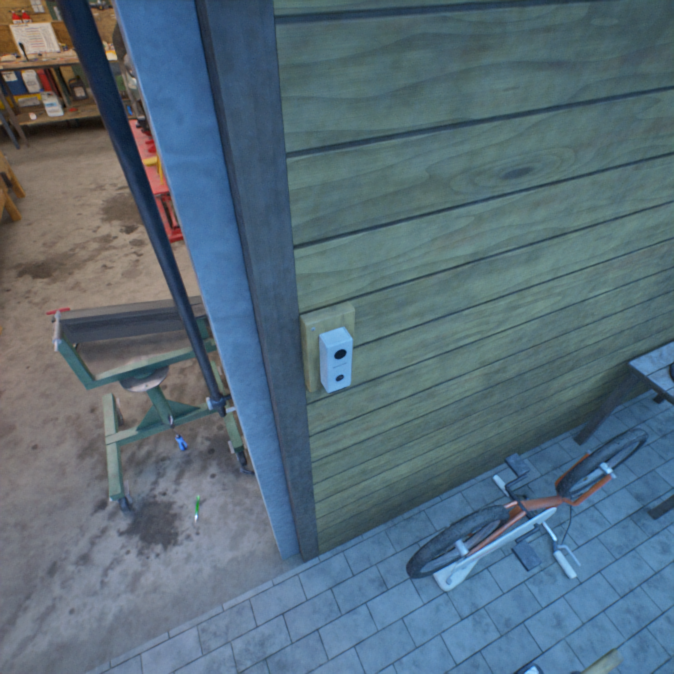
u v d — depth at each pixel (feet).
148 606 5.222
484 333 3.470
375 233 2.212
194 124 1.638
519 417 5.386
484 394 4.356
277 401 2.842
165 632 5.026
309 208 1.933
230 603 5.243
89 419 7.257
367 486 4.670
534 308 3.559
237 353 2.594
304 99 1.600
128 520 5.995
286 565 5.558
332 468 3.948
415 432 4.235
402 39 1.609
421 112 1.853
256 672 4.749
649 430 7.055
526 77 1.970
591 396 6.213
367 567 5.537
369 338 2.816
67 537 5.828
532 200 2.591
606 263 3.580
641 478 6.432
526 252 2.943
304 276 2.197
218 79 1.439
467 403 4.319
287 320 2.361
